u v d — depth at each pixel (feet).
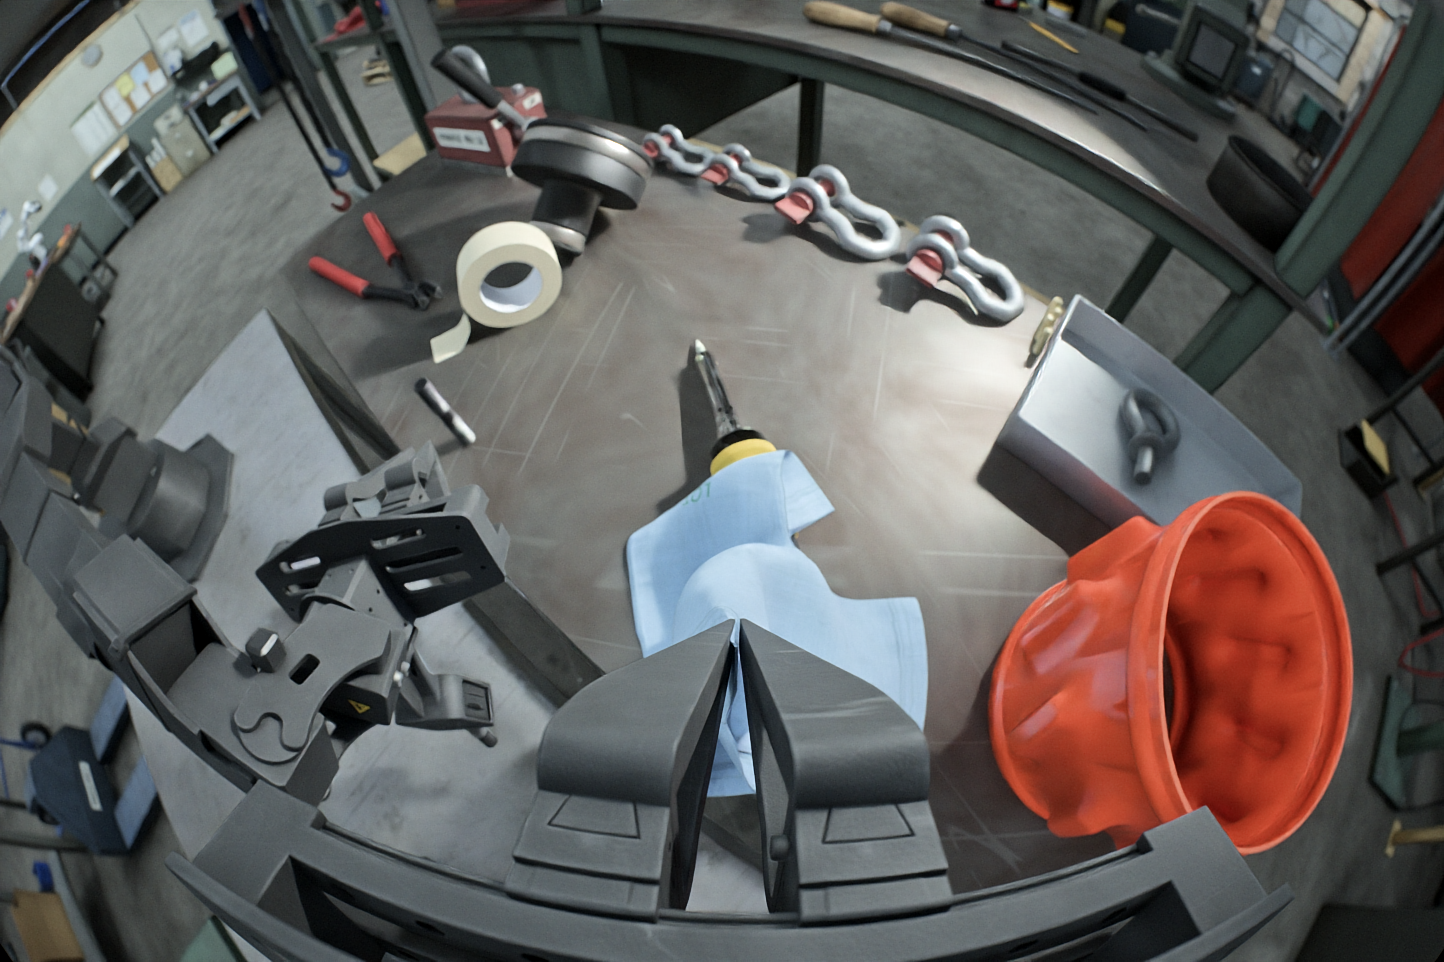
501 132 1.682
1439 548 2.456
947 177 5.791
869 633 0.948
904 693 0.899
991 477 1.121
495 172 1.860
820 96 3.701
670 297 1.428
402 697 0.675
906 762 0.197
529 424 1.250
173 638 0.343
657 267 1.493
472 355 1.375
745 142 6.258
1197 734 0.685
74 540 0.323
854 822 0.184
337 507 0.750
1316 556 0.464
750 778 0.713
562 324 1.404
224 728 0.330
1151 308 4.667
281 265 6.061
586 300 1.444
